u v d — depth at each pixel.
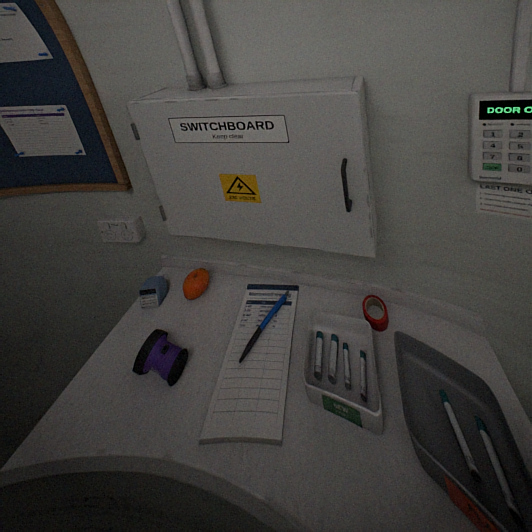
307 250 0.735
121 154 0.796
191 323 0.731
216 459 0.591
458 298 0.659
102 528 1.124
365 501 0.549
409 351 0.630
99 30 0.679
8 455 1.165
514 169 0.511
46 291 1.031
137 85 0.704
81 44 0.706
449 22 0.488
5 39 0.732
